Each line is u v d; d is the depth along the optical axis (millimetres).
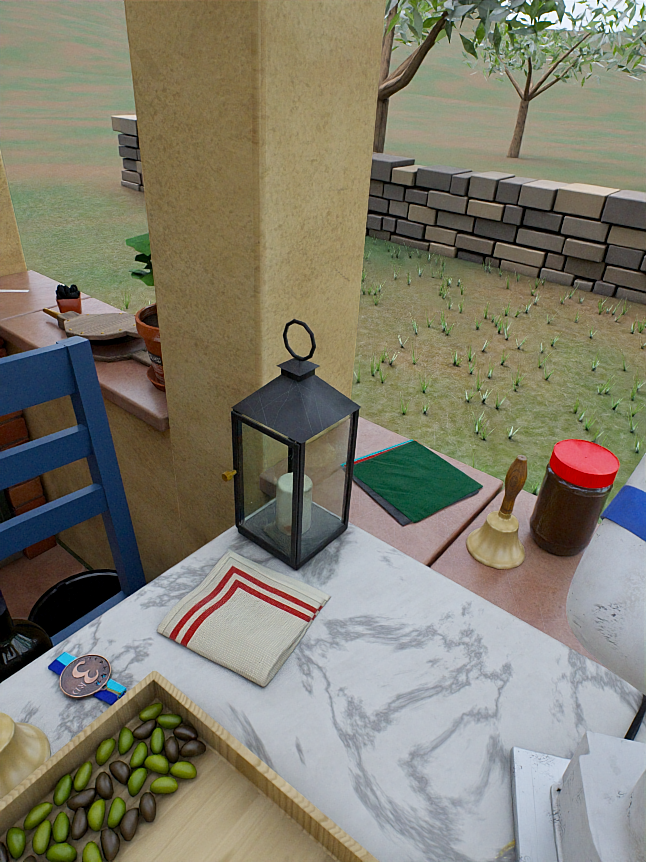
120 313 1377
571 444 802
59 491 1657
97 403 904
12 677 604
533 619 729
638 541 368
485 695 614
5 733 498
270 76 675
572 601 391
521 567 805
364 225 928
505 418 2640
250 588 714
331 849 474
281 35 665
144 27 742
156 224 883
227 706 589
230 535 799
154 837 480
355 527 828
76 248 4512
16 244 1699
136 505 1363
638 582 361
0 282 1650
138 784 503
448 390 2841
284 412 662
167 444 1157
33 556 1758
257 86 671
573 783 478
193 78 724
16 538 883
